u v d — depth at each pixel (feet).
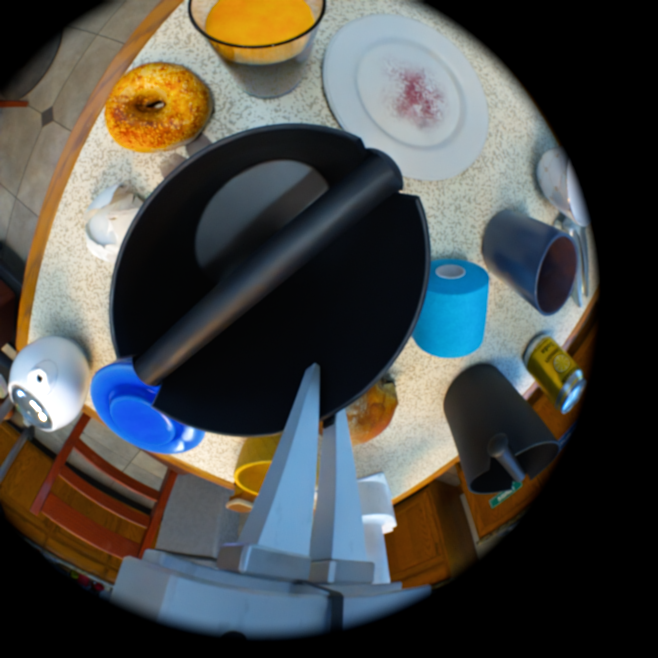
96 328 1.078
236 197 0.838
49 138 2.850
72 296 1.023
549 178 0.584
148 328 0.617
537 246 0.563
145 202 0.440
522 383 1.125
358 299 0.566
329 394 0.478
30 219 3.345
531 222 0.623
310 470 0.351
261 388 0.583
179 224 0.717
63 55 2.292
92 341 1.107
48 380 0.791
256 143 0.470
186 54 0.659
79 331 1.091
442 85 0.625
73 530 1.771
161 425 0.865
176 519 4.279
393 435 1.257
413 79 0.634
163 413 0.517
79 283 0.998
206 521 4.227
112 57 2.419
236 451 1.334
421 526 4.416
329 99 0.664
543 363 0.868
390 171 0.364
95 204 0.746
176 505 4.577
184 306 0.775
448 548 3.547
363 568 0.259
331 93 0.656
